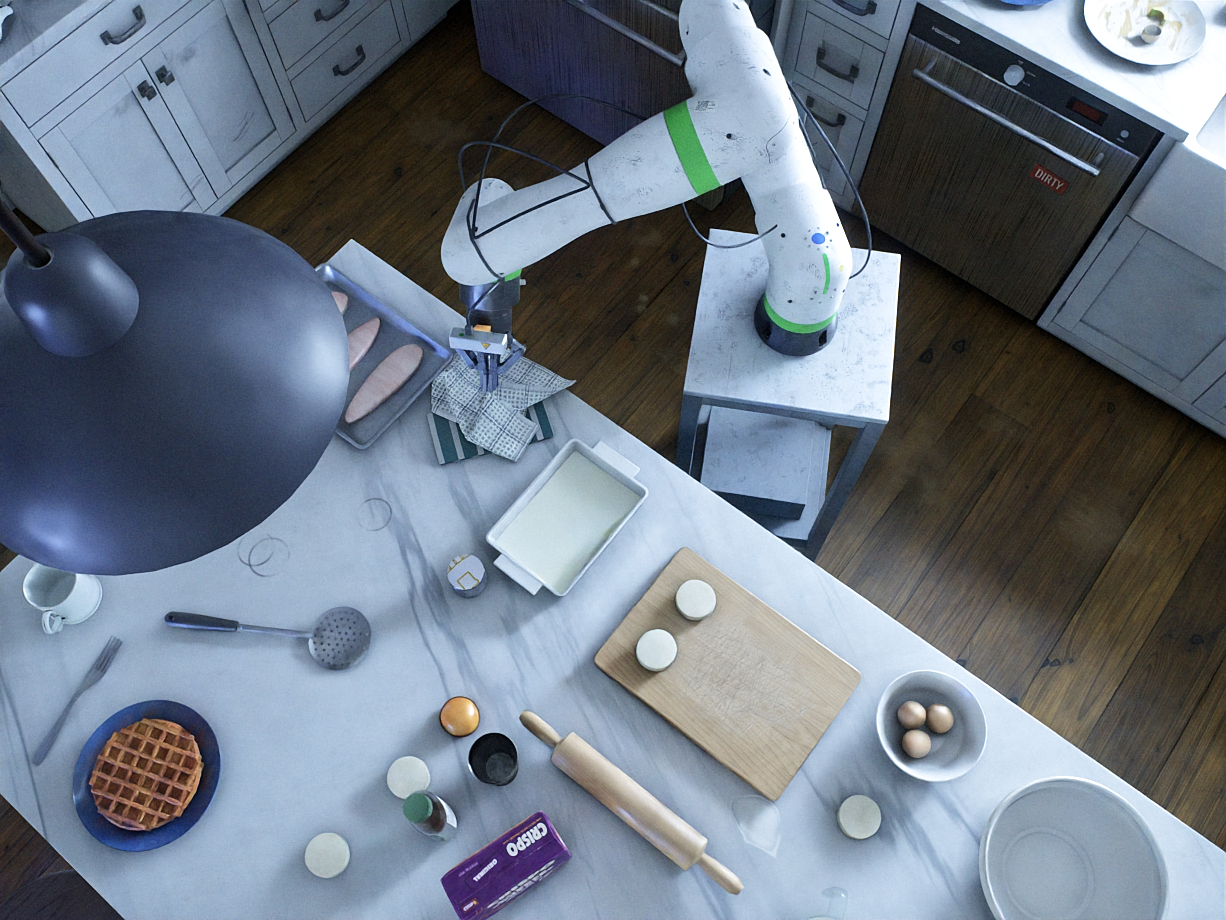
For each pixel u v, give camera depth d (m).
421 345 1.928
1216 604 2.673
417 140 3.287
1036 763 1.626
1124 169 2.314
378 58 3.236
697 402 1.929
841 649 1.700
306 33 2.929
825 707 1.641
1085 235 2.529
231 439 0.877
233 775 1.627
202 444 0.868
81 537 0.873
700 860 1.539
